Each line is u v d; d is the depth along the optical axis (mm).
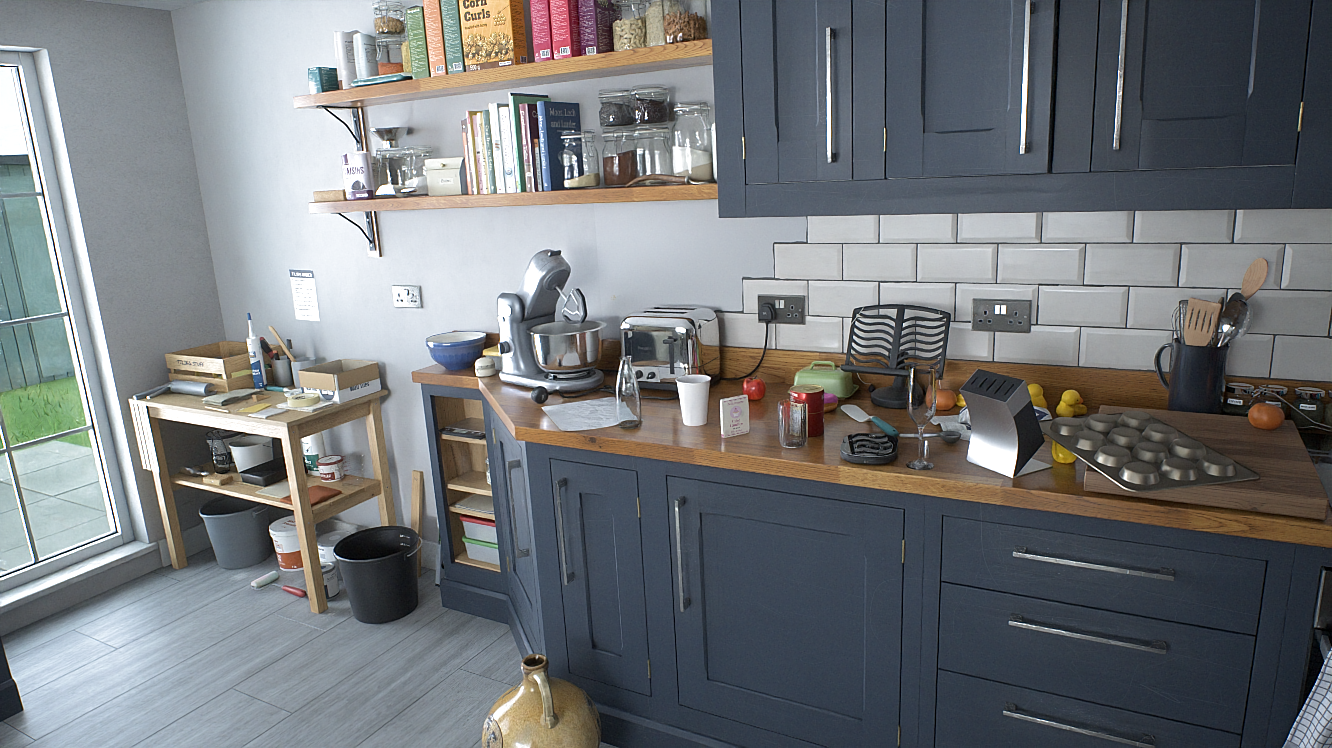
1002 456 1722
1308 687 1489
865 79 1897
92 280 3316
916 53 1824
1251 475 1515
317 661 2852
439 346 2873
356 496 3307
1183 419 1852
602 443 2116
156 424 3476
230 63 3390
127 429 3474
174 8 3462
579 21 2411
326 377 3164
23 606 3171
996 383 1702
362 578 3010
